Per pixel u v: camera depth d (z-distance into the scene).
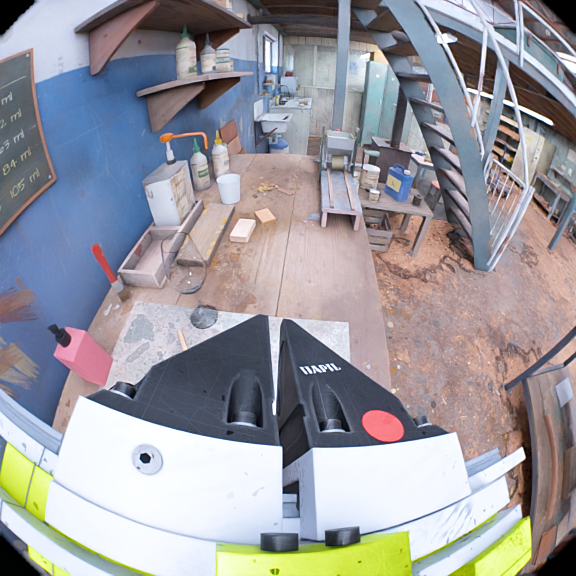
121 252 0.722
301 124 2.923
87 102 0.376
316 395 0.063
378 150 2.145
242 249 0.743
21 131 0.203
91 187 0.520
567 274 2.022
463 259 2.037
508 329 1.493
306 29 2.375
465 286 1.808
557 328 1.436
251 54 1.623
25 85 0.138
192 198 0.801
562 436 0.600
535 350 1.324
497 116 1.409
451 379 1.277
